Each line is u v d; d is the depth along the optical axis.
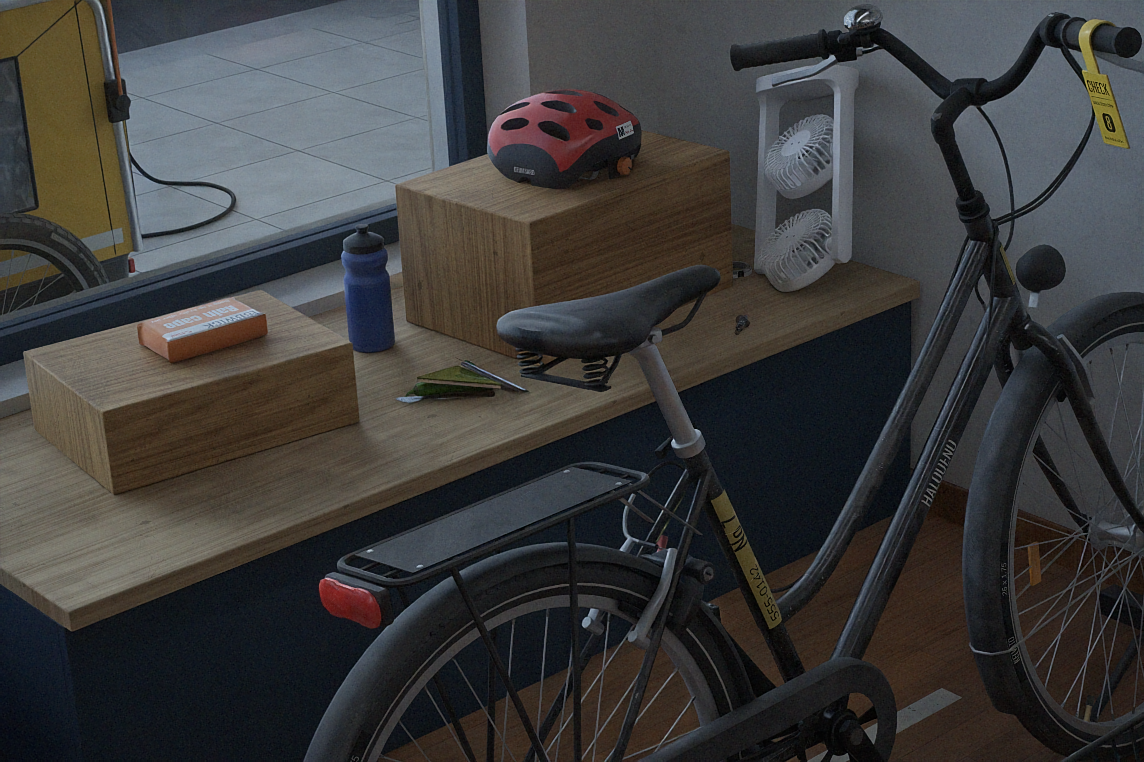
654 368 2.730
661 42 4.357
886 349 4.030
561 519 2.594
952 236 3.942
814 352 3.910
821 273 3.935
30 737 3.276
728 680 2.853
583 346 2.573
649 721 3.563
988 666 3.155
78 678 3.115
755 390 3.839
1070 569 3.943
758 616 2.896
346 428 3.555
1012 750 3.438
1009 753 3.431
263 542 3.232
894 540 3.031
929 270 4.005
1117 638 3.723
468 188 3.819
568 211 3.700
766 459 3.902
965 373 3.087
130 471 3.376
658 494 3.753
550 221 3.677
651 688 3.652
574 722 2.628
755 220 4.302
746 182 4.291
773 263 4.025
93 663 3.124
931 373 3.030
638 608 2.759
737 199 4.323
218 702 3.280
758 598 2.881
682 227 3.900
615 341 2.569
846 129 3.929
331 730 2.505
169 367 3.466
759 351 3.791
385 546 2.582
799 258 3.919
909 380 3.030
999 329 3.100
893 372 4.059
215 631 3.244
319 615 3.358
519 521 2.596
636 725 3.554
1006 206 3.832
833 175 3.926
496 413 3.579
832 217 3.919
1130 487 3.803
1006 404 3.148
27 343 3.821
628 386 3.650
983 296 3.927
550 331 2.596
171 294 3.977
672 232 3.885
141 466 3.384
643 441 3.699
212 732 3.287
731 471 3.853
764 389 3.853
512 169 3.831
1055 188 3.122
